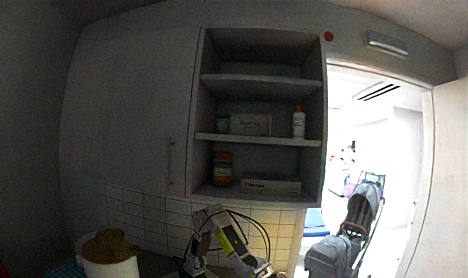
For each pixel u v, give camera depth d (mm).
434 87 781
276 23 904
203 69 623
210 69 717
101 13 953
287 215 871
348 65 895
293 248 854
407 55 824
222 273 819
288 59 797
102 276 330
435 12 536
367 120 4680
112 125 609
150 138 593
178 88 588
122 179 600
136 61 607
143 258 830
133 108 602
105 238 417
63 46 910
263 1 913
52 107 928
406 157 2724
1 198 459
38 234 714
